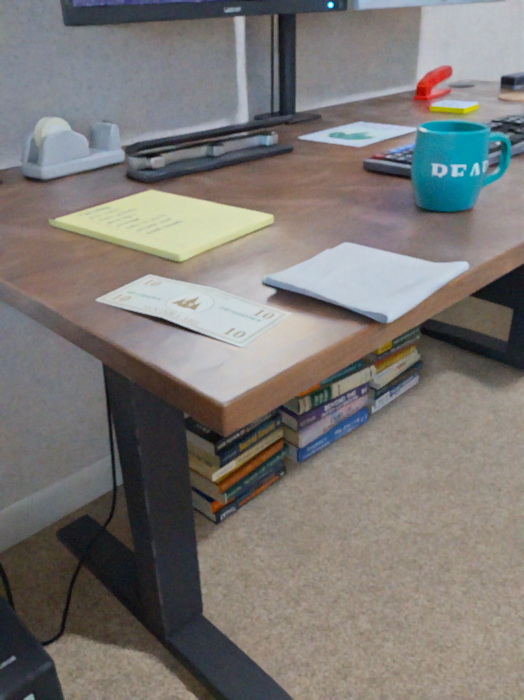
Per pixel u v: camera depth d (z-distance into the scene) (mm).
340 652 1056
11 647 853
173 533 956
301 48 1404
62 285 583
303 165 966
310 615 1121
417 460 1483
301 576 1197
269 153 1019
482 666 1027
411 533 1284
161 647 1074
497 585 1166
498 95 1543
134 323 510
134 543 981
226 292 549
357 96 1586
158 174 903
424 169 725
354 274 571
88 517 1305
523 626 1089
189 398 430
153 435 859
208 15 926
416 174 738
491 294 1621
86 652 1069
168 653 1064
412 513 1333
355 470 1458
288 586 1177
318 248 649
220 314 515
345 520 1321
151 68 1165
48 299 556
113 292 564
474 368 1835
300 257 628
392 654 1050
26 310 582
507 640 1067
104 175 946
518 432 1565
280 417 1369
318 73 1466
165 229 687
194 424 1298
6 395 1177
